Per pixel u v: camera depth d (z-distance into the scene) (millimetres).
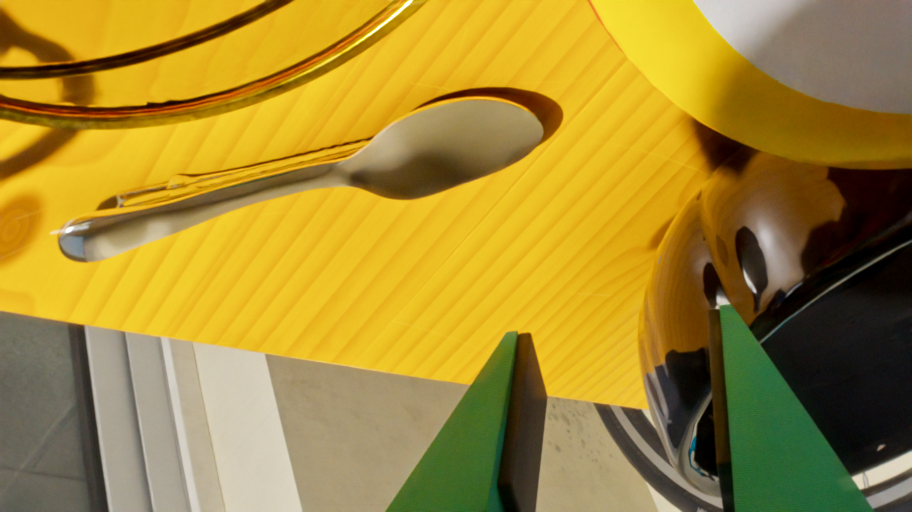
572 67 245
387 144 239
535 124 246
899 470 1129
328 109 234
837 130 208
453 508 142
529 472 159
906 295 334
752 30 188
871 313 338
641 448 1126
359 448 1068
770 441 138
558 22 234
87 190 230
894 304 336
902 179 232
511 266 296
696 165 286
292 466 996
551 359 339
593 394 364
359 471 1048
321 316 288
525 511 153
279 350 294
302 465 1005
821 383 339
